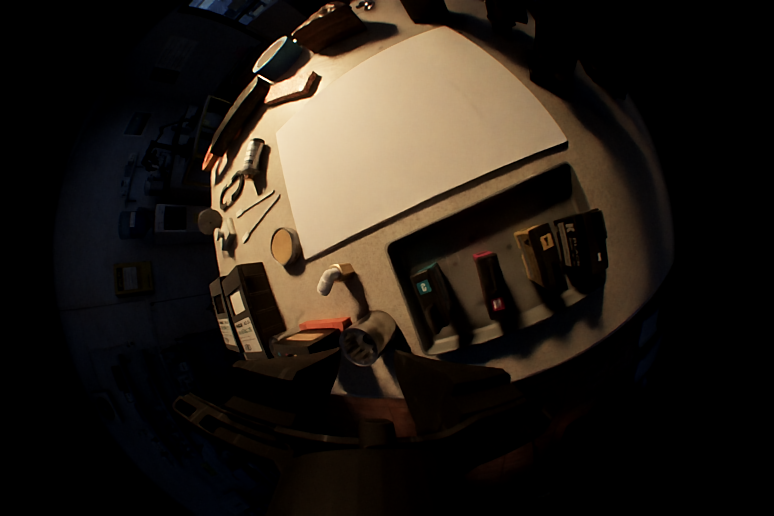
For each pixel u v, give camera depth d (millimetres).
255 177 276
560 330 97
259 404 53
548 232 72
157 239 1146
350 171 182
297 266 231
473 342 120
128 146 801
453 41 108
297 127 219
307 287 224
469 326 136
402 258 162
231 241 318
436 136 139
